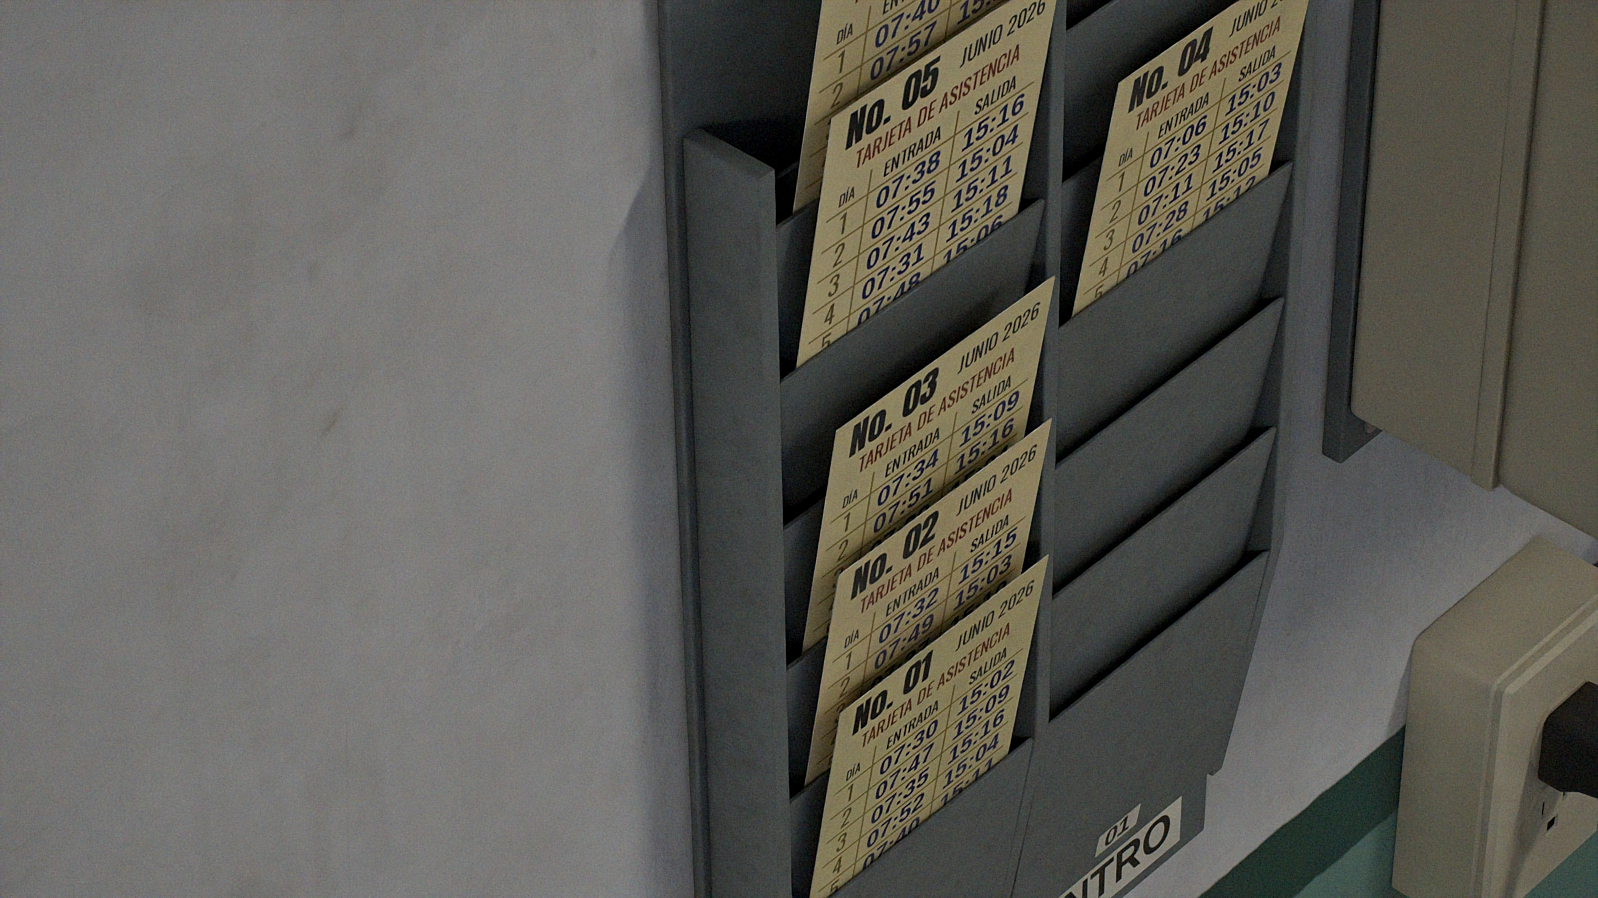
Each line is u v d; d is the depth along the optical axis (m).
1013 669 1.328
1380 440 1.519
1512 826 1.634
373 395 1.112
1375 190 1.412
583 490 1.194
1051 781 1.394
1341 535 1.528
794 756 1.280
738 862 1.297
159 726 1.105
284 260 1.066
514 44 1.095
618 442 1.197
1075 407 1.313
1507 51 1.345
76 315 1.021
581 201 1.141
